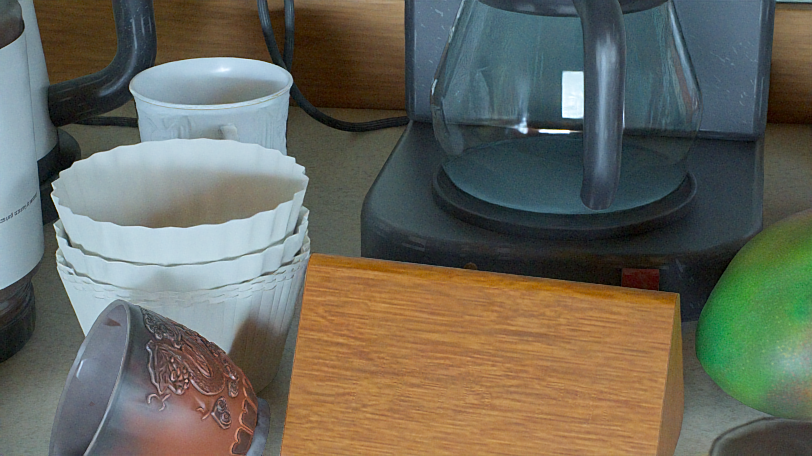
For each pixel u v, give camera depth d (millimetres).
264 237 742
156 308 732
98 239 732
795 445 740
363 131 1106
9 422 761
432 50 973
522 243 834
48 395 784
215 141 817
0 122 770
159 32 1147
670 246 830
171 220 822
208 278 732
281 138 910
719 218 862
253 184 813
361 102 1148
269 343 770
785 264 724
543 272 830
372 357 709
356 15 1127
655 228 848
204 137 882
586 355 688
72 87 983
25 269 804
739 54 942
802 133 1105
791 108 1115
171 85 943
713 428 754
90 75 988
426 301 707
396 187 903
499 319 698
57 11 1150
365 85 1144
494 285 701
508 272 834
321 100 1151
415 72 980
